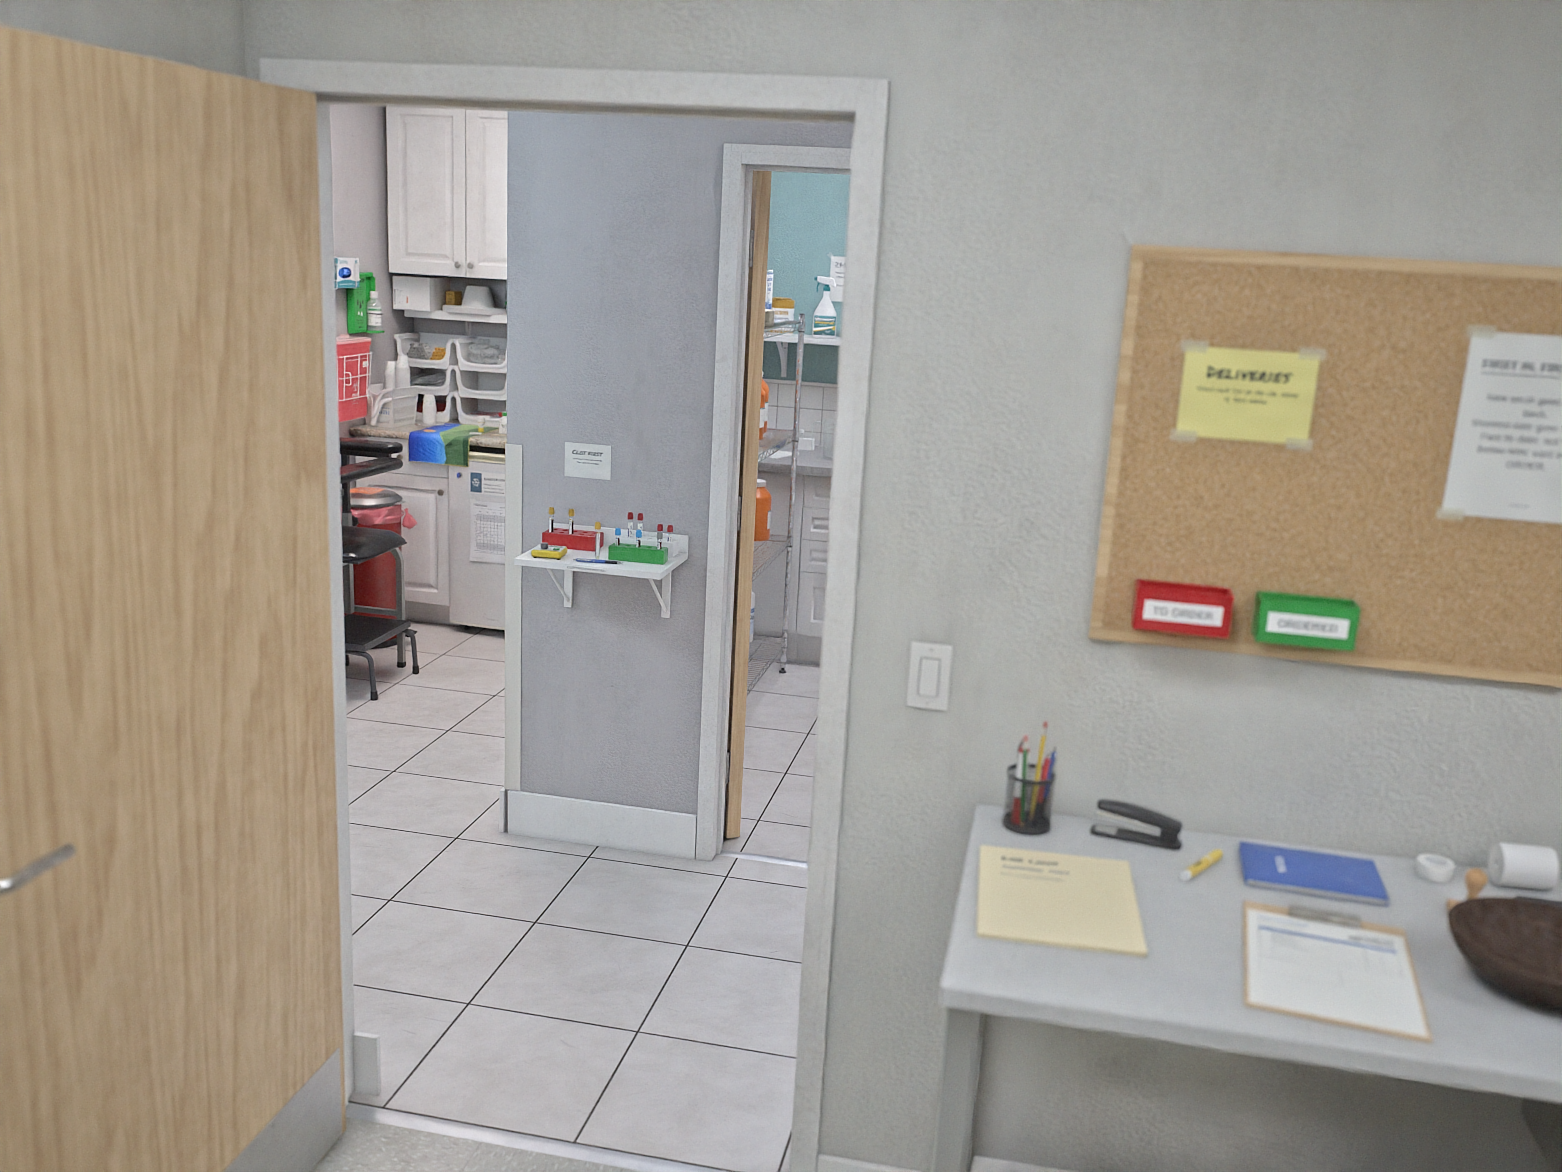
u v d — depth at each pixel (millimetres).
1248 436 2169
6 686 1774
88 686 1928
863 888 2499
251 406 2251
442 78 2301
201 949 2264
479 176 6183
